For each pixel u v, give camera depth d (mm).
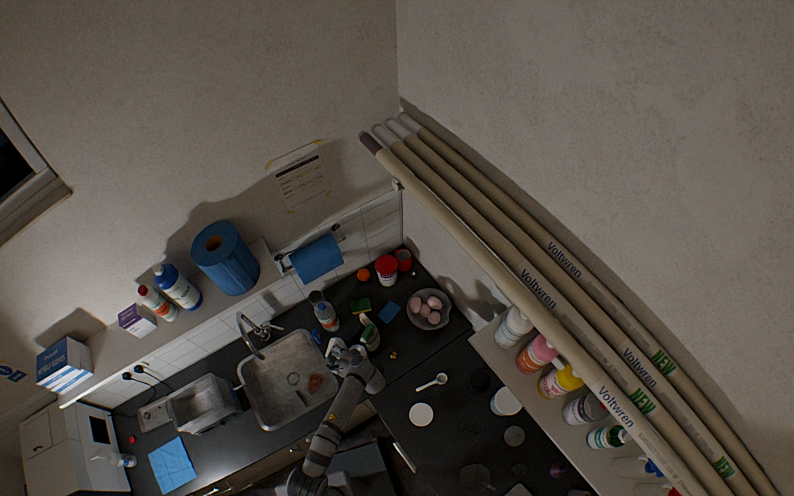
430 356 1455
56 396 878
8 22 258
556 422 858
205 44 617
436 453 1188
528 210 831
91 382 782
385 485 1547
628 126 478
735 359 423
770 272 326
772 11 185
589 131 557
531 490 1064
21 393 724
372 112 1092
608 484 716
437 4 706
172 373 1343
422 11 764
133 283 907
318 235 1358
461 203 827
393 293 1646
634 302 635
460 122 894
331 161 1138
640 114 446
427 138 1000
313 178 1137
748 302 377
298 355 1616
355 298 1630
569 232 735
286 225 1217
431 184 882
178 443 1135
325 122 1007
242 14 621
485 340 1034
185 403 1180
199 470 1078
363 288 1663
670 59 352
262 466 1378
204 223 968
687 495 383
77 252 692
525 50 582
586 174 614
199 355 1391
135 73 548
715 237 408
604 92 486
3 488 580
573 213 696
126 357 858
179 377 1338
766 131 269
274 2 646
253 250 1134
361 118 1082
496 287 1161
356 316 1571
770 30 201
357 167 1237
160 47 550
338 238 1455
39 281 629
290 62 792
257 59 729
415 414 1233
